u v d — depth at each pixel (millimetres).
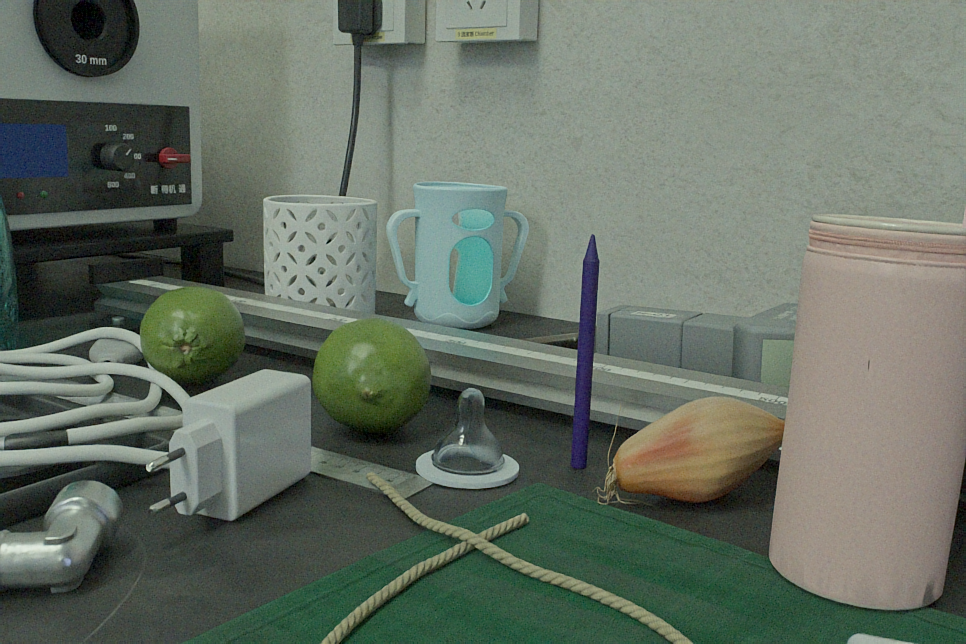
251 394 385
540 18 786
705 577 344
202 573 336
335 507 398
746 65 696
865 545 317
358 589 327
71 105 748
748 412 411
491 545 348
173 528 372
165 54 818
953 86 621
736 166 712
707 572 348
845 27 653
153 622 302
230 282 943
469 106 839
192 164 860
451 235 731
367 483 423
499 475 432
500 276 771
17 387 489
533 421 526
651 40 734
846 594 322
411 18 830
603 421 502
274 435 397
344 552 357
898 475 311
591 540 373
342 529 377
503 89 816
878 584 318
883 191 656
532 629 302
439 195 726
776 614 319
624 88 753
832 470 321
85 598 315
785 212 697
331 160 940
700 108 721
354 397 466
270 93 974
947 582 348
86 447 399
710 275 737
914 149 641
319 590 325
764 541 379
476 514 394
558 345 688
